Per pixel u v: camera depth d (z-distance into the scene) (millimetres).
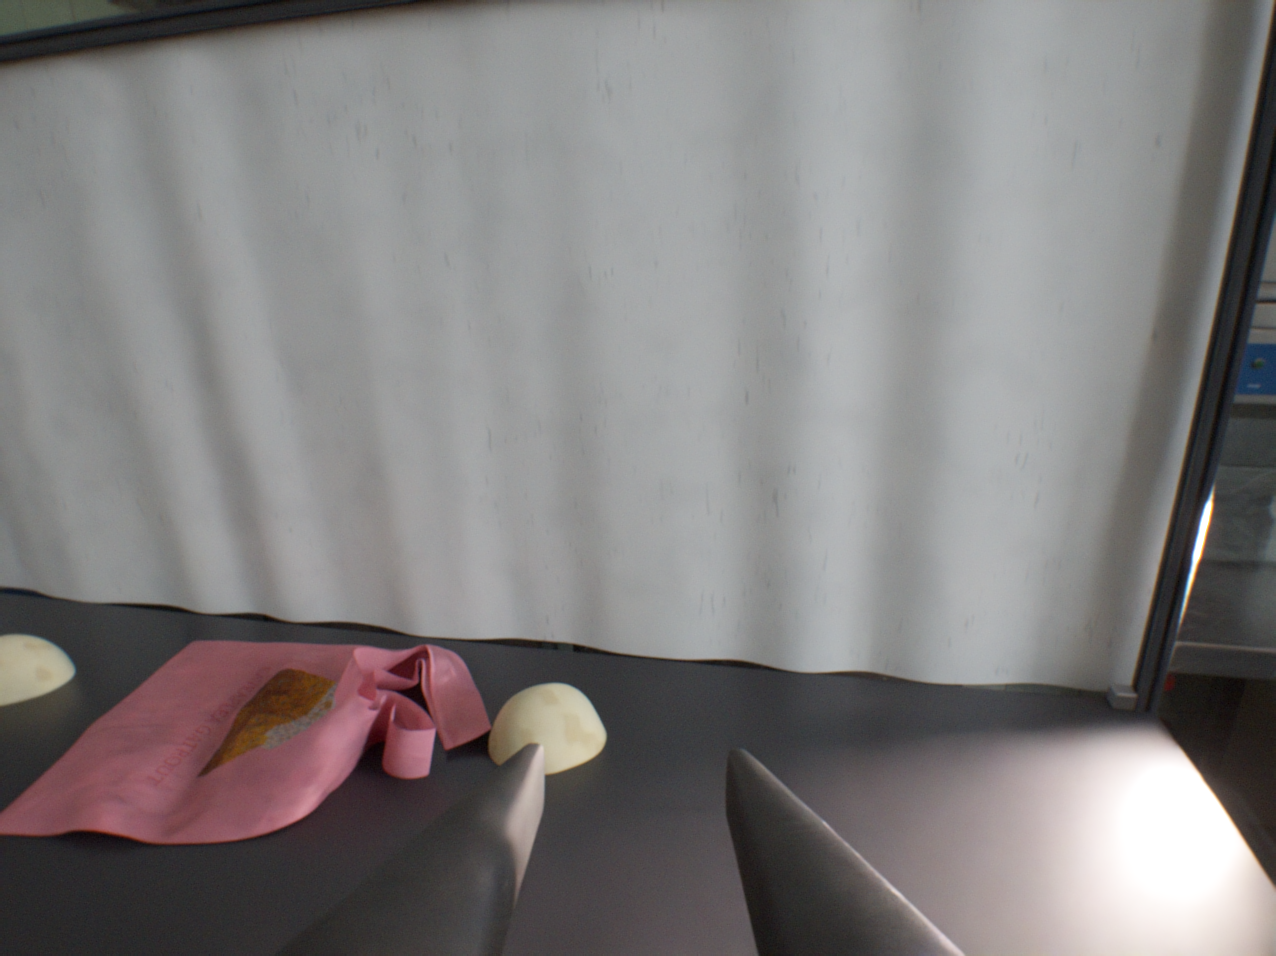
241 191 728
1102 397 623
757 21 584
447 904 95
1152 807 569
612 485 746
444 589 832
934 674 735
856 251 628
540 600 823
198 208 736
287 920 501
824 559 723
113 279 786
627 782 622
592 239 668
